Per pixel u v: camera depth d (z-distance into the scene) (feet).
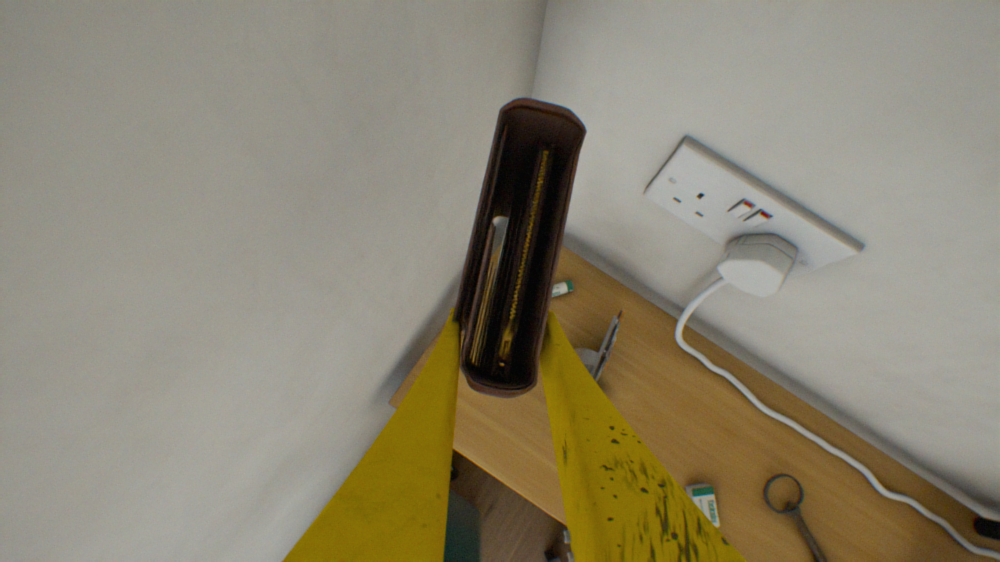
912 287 1.085
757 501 1.782
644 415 1.819
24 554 0.541
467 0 0.697
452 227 1.358
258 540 1.476
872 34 0.692
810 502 1.797
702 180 1.142
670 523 0.277
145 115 0.368
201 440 0.760
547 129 0.531
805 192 1.026
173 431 0.670
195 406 0.683
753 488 1.791
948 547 1.802
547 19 1.028
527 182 0.590
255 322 0.695
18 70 0.283
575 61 1.088
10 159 0.306
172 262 0.482
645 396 1.836
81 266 0.394
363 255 0.905
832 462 1.839
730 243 1.285
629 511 0.283
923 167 0.822
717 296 1.676
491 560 3.888
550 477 1.740
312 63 0.493
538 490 1.726
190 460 0.766
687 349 1.843
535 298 0.563
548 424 1.782
